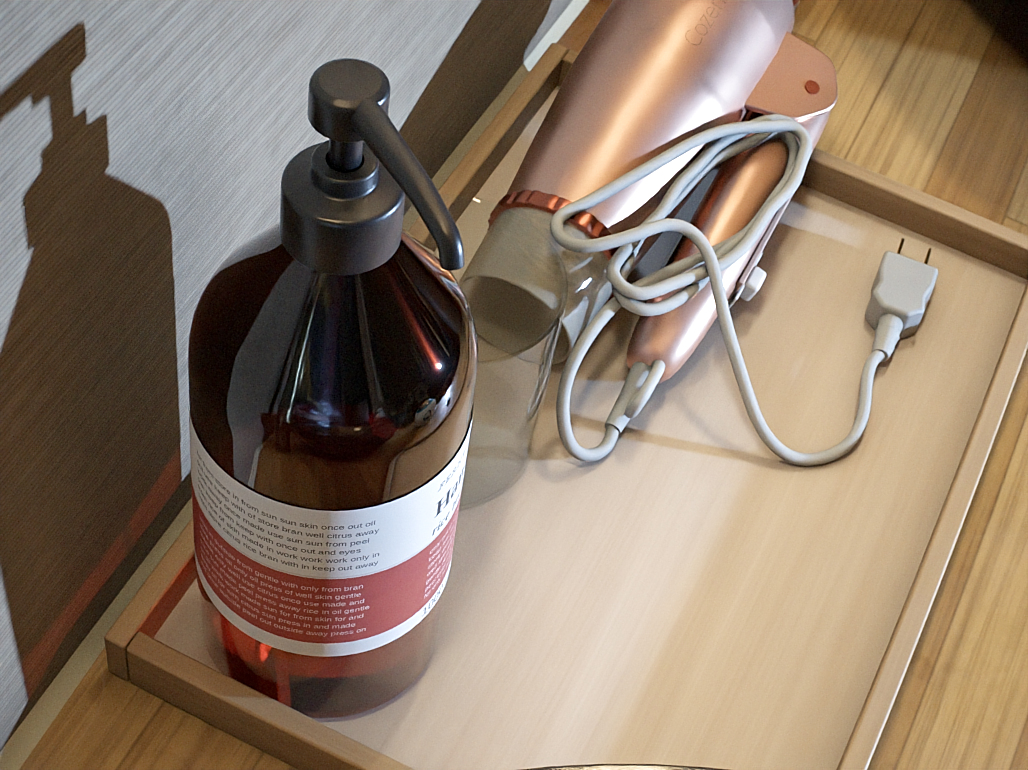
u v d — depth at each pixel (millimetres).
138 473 619
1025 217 839
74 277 514
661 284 698
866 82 890
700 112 744
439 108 769
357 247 484
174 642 634
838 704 648
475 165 784
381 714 625
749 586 677
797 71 784
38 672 603
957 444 735
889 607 678
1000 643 679
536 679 641
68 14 450
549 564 674
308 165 488
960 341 773
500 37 809
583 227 708
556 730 629
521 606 661
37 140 462
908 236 812
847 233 808
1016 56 921
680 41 748
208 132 561
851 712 646
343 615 569
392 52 687
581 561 677
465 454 560
